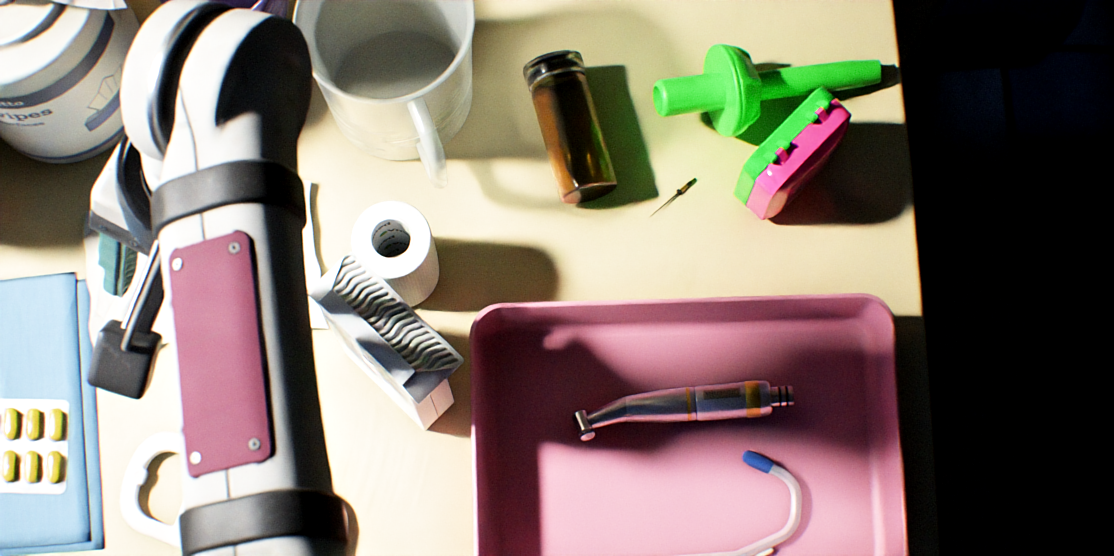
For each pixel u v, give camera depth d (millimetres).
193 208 563
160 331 984
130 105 582
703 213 1001
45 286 995
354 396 978
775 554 949
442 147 1013
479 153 1012
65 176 1013
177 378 555
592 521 956
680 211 1001
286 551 522
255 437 535
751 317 975
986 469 1800
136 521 953
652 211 1002
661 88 972
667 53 1025
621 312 960
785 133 938
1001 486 1795
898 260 992
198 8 585
